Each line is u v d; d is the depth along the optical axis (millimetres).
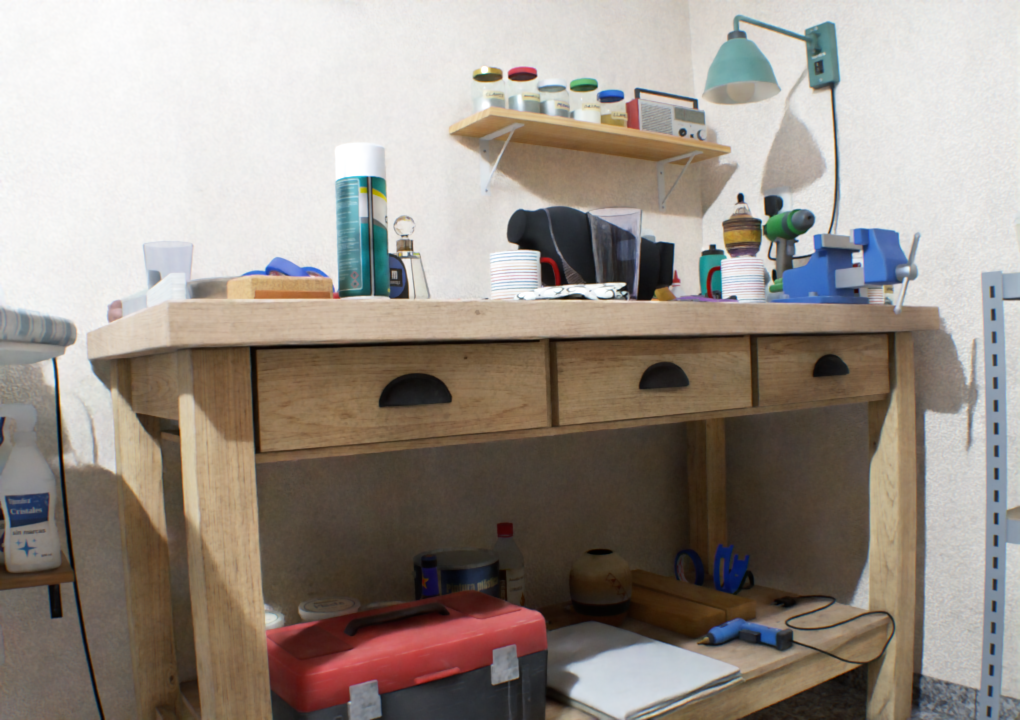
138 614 1393
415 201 1824
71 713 1433
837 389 1577
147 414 1282
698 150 2087
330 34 1718
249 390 969
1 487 1252
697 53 2271
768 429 2135
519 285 1366
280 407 1000
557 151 2031
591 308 1181
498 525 1786
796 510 2068
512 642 1229
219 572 947
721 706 1421
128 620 1430
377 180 1013
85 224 1463
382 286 1017
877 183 1839
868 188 1859
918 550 1787
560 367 1222
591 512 2076
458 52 1884
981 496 1662
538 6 2006
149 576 1405
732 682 1363
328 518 1712
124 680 1487
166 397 1154
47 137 1425
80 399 1458
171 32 1542
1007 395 1610
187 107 1561
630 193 2154
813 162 1981
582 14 2079
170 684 1419
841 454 1953
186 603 1554
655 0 2217
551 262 1390
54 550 1283
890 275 1408
